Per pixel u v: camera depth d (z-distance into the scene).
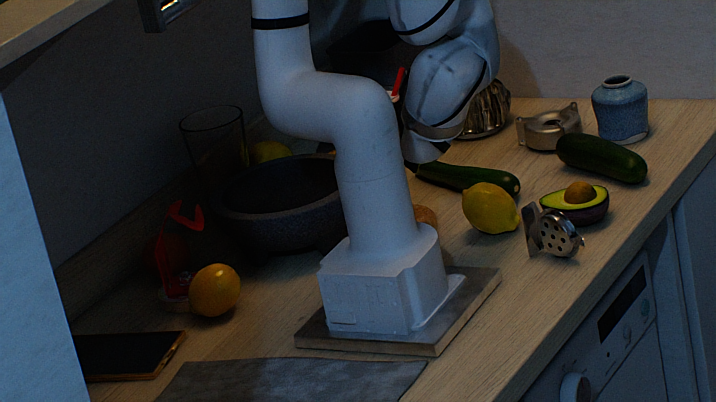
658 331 2.538
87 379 2.222
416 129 2.249
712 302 2.562
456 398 2.013
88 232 2.436
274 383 2.117
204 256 2.494
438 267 2.172
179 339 2.266
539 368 2.091
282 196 2.504
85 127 2.424
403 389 2.043
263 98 2.165
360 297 2.139
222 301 2.284
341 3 2.886
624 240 2.286
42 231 2.358
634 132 2.542
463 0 2.175
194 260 2.488
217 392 2.126
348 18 2.892
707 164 2.530
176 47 2.585
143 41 2.521
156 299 2.399
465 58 2.200
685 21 2.613
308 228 2.359
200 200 2.614
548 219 2.247
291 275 2.384
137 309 2.383
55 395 1.162
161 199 2.537
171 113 2.580
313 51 2.884
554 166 2.534
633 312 2.434
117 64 2.475
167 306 2.353
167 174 2.577
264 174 2.513
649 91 2.689
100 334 2.317
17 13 1.937
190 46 2.612
